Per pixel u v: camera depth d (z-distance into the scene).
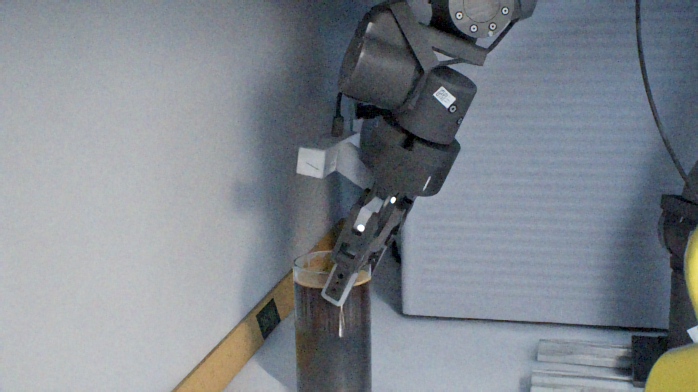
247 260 1.036
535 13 1.019
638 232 1.040
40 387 0.618
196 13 0.869
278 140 1.141
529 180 1.055
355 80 0.762
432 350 1.019
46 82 0.615
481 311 1.098
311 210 1.308
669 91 1.005
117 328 0.727
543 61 1.027
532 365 0.972
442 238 1.089
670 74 1.002
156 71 0.785
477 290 1.093
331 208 1.427
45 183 0.618
